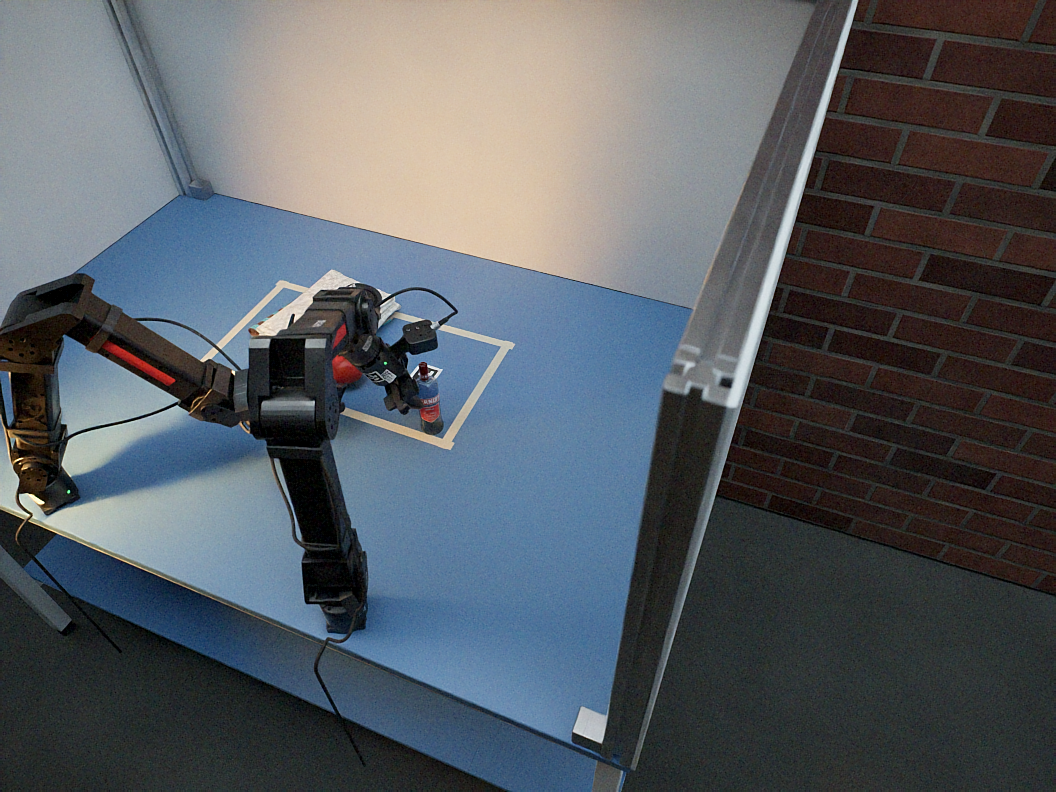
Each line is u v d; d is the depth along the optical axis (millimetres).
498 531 1170
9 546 2034
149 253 1689
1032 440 1605
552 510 1197
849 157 1340
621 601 1086
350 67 1458
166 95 1695
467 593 1097
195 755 1657
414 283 1605
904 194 1349
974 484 1746
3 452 1290
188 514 1198
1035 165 1237
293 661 1554
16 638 1850
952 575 1947
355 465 1263
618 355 1444
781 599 1904
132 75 1641
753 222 593
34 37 1425
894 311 1516
